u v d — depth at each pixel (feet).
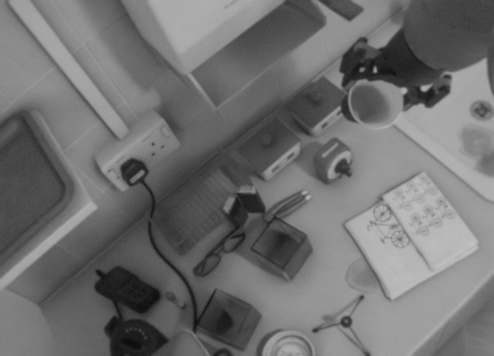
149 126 2.967
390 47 1.893
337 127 3.600
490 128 3.712
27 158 2.326
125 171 2.950
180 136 3.360
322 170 3.252
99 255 3.599
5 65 2.257
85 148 2.914
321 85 3.596
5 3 2.060
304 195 3.409
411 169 3.286
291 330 2.917
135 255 3.536
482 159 3.611
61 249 3.328
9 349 3.700
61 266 3.436
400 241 3.053
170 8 1.964
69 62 2.419
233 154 3.728
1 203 2.235
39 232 2.104
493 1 1.264
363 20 3.767
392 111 2.309
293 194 3.435
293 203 3.403
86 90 2.593
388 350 2.778
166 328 3.208
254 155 3.458
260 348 2.987
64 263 3.436
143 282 3.348
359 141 3.496
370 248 3.067
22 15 2.100
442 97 2.073
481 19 1.341
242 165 3.660
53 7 2.228
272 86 3.617
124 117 2.953
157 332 2.632
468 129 3.761
